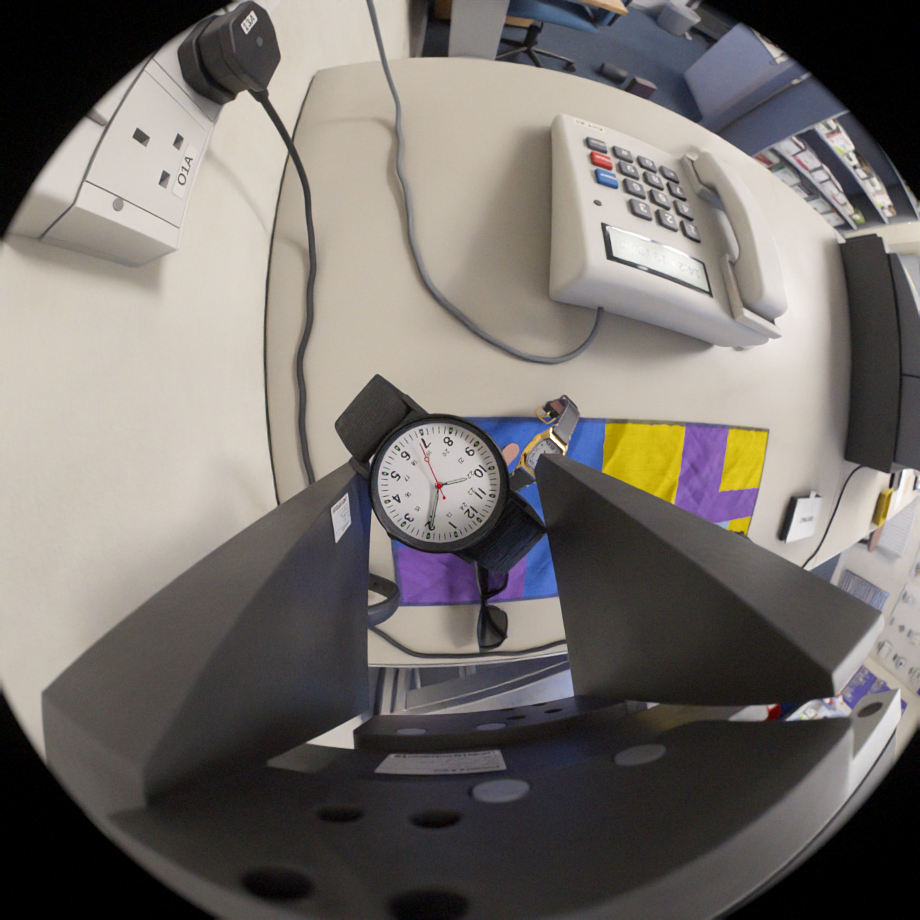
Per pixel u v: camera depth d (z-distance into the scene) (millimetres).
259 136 128
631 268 166
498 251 221
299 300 214
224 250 145
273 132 142
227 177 118
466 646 306
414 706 376
